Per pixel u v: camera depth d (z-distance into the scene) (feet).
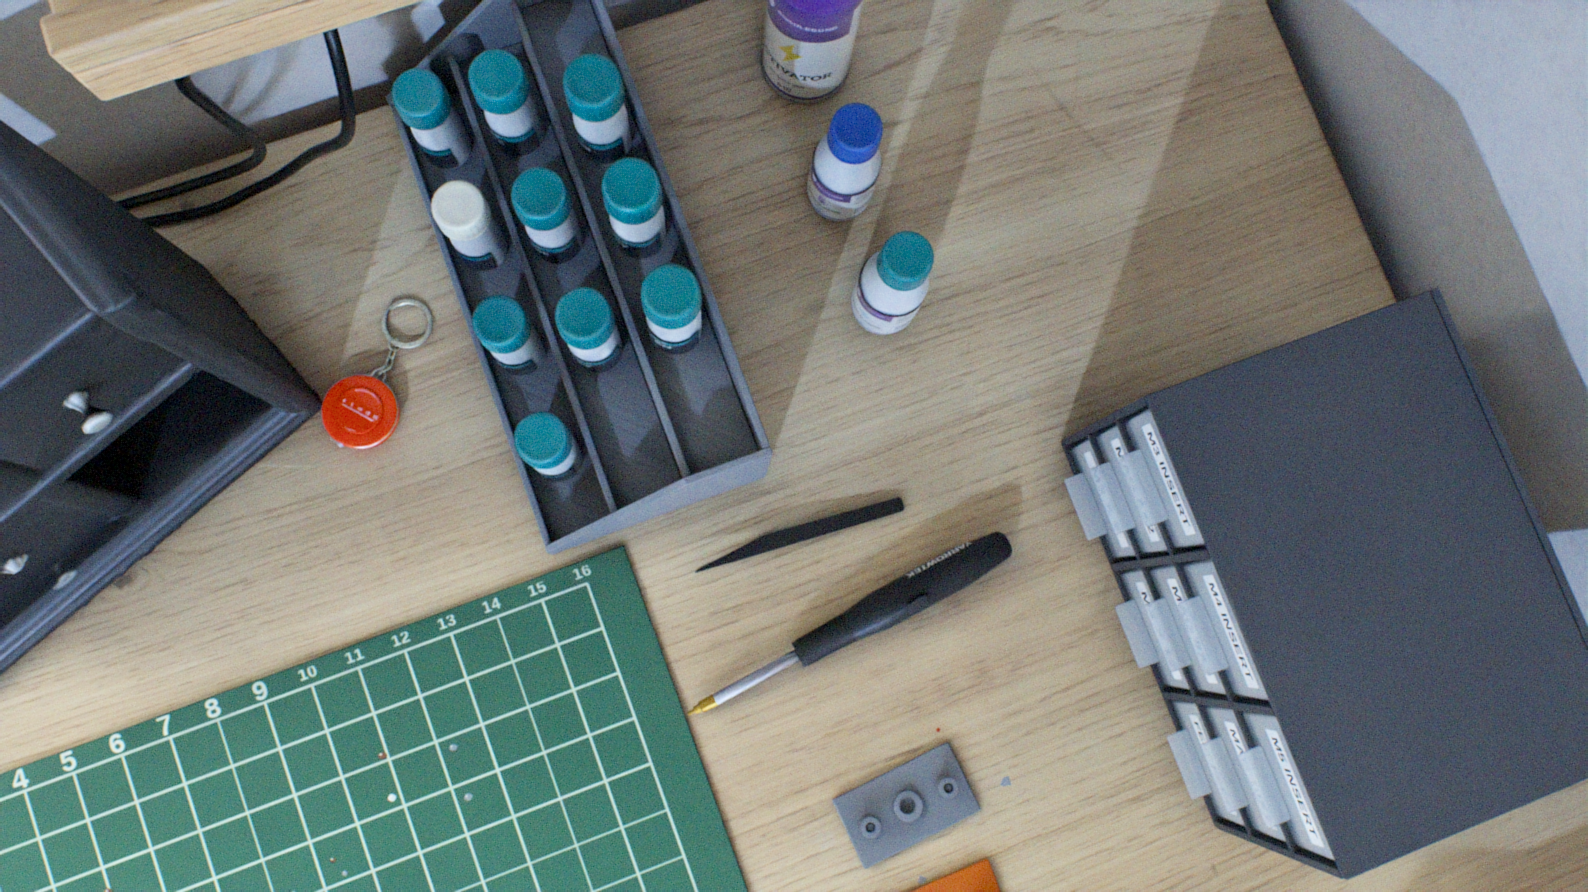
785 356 2.424
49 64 2.037
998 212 2.487
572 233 2.177
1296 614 1.912
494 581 2.338
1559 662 1.925
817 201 2.395
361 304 2.391
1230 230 2.509
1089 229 2.493
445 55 2.289
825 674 2.350
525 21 2.222
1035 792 2.343
